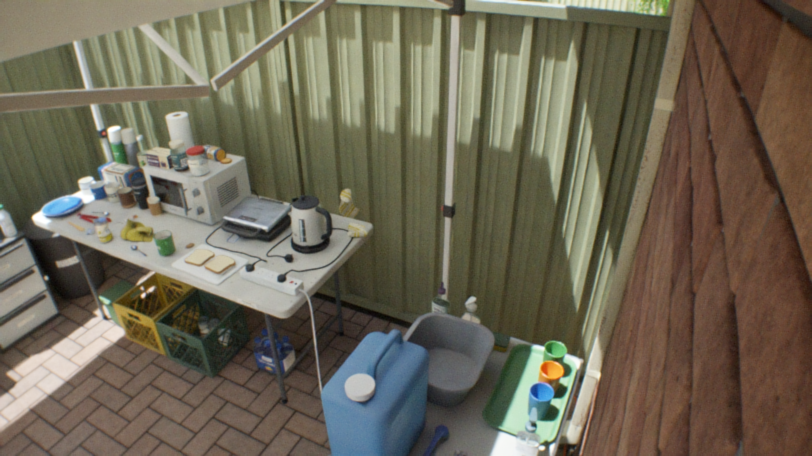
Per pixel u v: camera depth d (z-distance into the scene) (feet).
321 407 8.245
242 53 8.628
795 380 0.600
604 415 3.640
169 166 8.293
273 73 8.542
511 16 6.385
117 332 9.724
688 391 1.230
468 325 5.898
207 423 7.956
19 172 10.119
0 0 1.695
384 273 9.635
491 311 8.917
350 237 8.077
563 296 8.097
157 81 9.907
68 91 2.162
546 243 7.682
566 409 5.351
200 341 8.254
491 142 7.373
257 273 7.058
